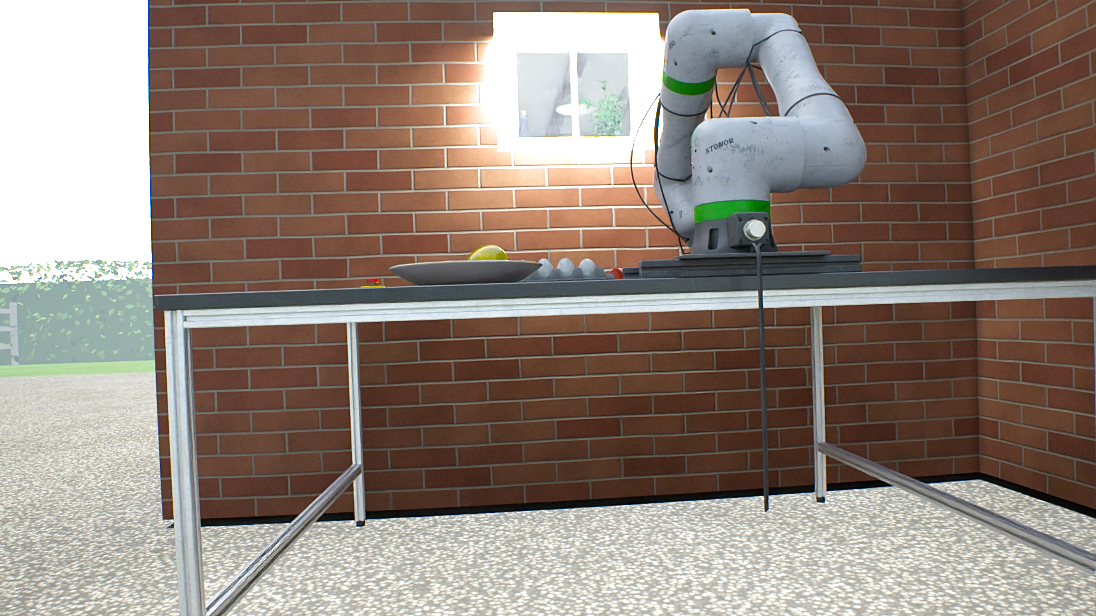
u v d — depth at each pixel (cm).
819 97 127.5
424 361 246.2
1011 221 243.6
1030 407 237.4
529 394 249.4
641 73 267.6
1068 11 212.8
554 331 250.1
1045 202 227.4
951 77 263.4
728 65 152.0
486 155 248.0
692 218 174.0
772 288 115.2
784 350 257.5
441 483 246.7
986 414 260.1
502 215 248.5
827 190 259.0
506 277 122.5
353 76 243.9
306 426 242.6
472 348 247.6
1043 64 224.8
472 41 247.5
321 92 243.0
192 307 110.1
